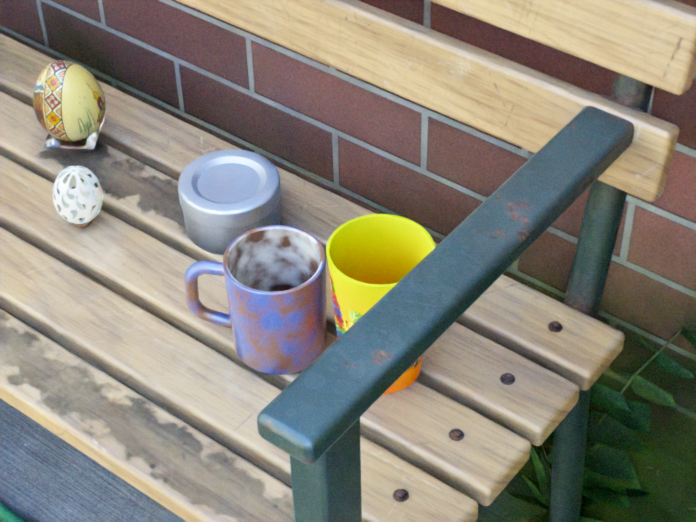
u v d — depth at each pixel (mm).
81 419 1069
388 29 1126
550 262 1332
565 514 1366
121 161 1307
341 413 819
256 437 1051
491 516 1519
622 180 1046
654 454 1395
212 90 1521
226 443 1067
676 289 1246
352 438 859
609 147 1000
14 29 1711
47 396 1088
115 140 1338
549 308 1146
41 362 1116
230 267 1075
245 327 1068
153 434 1056
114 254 1210
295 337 1068
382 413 1066
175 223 1239
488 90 1089
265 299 1035
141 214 1249
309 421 813
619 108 1031
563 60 1178
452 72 1104
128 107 1371
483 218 944
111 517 1531
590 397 1372
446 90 1115
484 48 1228
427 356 1109
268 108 1476
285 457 1036
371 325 871
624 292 1290
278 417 816
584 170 981
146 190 1274
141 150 1321
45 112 1263
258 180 1205
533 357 1119
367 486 1014
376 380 838
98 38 1605
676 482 1397
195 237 1208
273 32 1207
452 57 1098
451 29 1241
